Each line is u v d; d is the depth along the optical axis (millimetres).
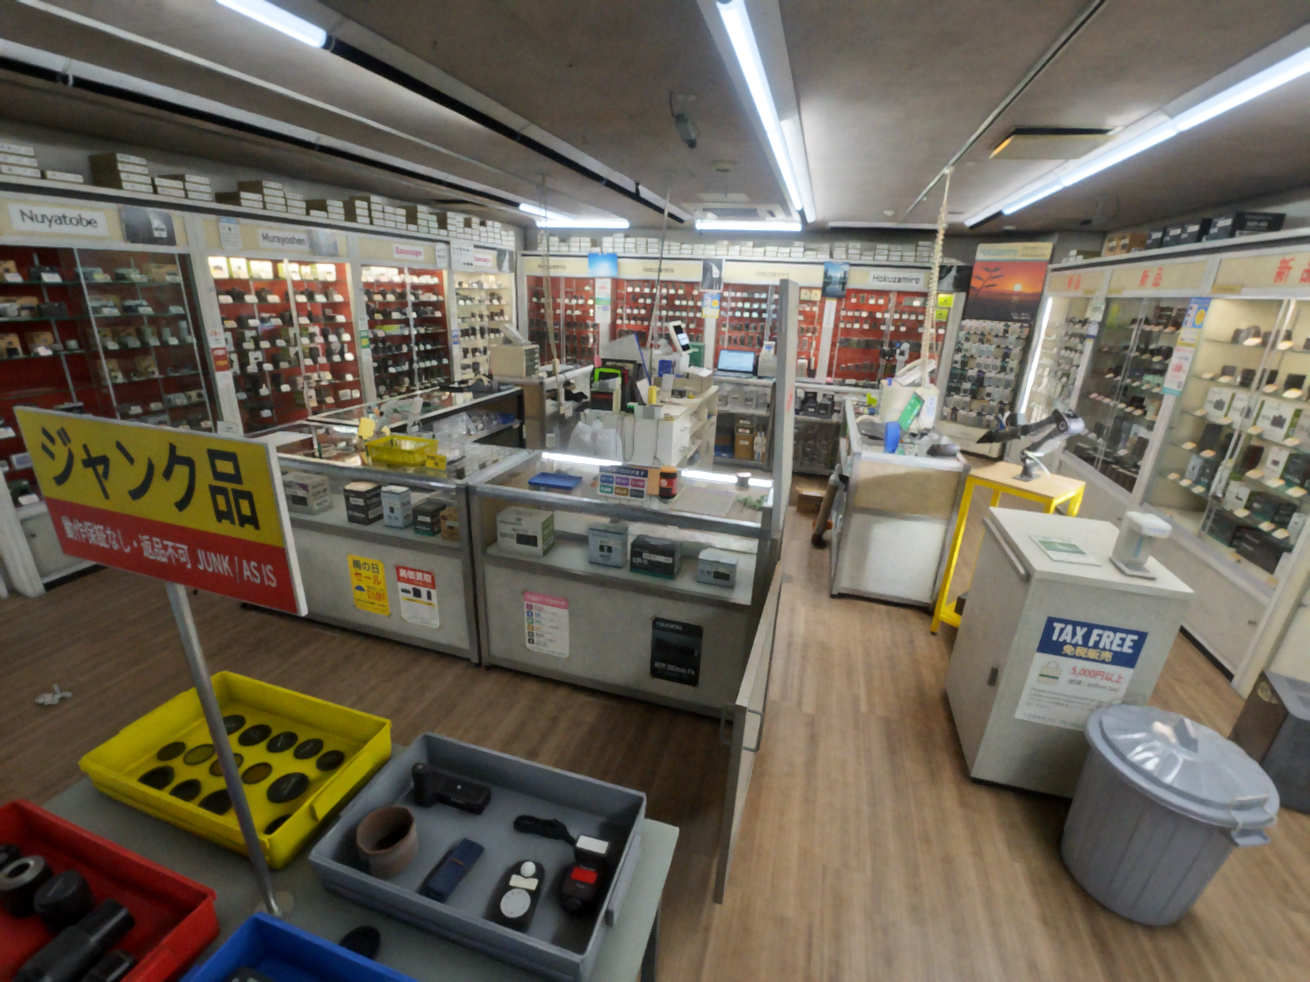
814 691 2580
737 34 1624
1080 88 2061
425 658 2687
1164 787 1470
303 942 791
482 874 978
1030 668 1893
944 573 2941
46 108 2755
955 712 2374
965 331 6583
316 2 1652
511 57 2067
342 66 2190
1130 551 1799
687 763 2154
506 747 2189
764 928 1588
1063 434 2467
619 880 900
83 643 2648
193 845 1000
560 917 915
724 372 5804
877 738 2313
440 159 3856
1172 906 1555
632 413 3775
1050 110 2319
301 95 2547
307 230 4328
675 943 1541
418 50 2023
